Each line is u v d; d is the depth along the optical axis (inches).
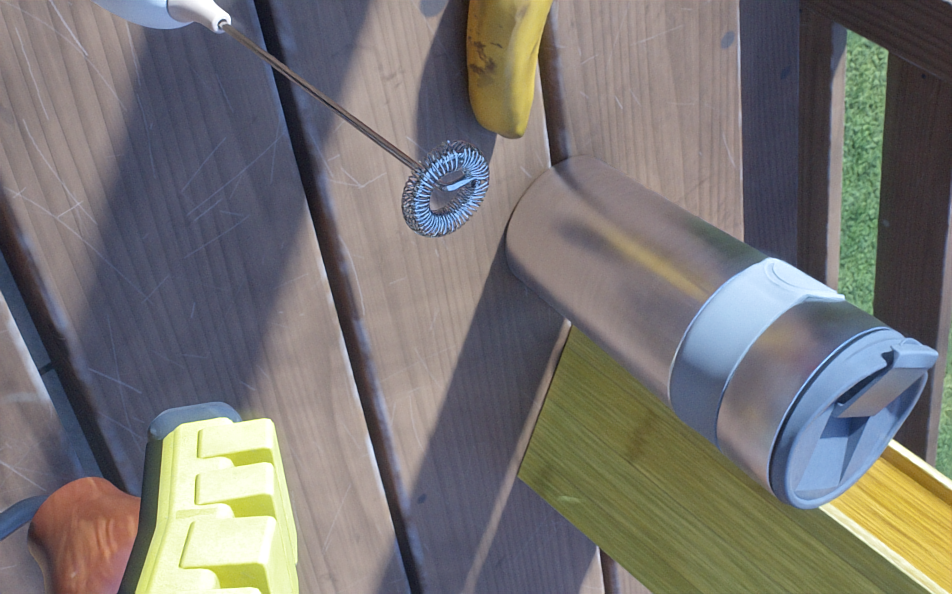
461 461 32.83
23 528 25.71
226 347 26.78
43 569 16.21
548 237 29.34
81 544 15.70
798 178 71.78
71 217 23.39
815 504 27.18
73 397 26.30
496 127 27.45
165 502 9.08
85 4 21.84
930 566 29.19
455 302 30.22
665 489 31.64
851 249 104.07
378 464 32.03
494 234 30.01
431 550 33.65
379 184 27.33
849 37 91.83
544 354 32.95
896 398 27.65
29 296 24.63
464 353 31.15
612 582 39.77
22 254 23.37
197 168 24.52
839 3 61.94
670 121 31.93
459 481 33.12
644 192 29.48
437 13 26.29
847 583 28.92
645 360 27.83
